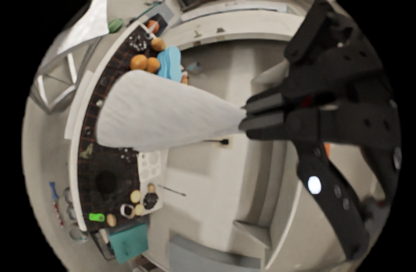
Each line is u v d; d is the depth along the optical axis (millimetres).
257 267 370
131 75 83
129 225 468
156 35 923
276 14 488
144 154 503
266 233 413
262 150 563
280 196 444
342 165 374
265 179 538
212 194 616
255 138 68
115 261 650
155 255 695
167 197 713
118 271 586
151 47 389
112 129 94
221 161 627
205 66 765
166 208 706
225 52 729
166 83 78
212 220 592
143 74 85
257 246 478
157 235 708
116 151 358
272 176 511
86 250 336
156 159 583
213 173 632
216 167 631
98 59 535
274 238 328
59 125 348
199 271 452
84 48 308
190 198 657
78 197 185
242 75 654
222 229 564
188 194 664
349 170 344
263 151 561
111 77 273
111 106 85
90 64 477
